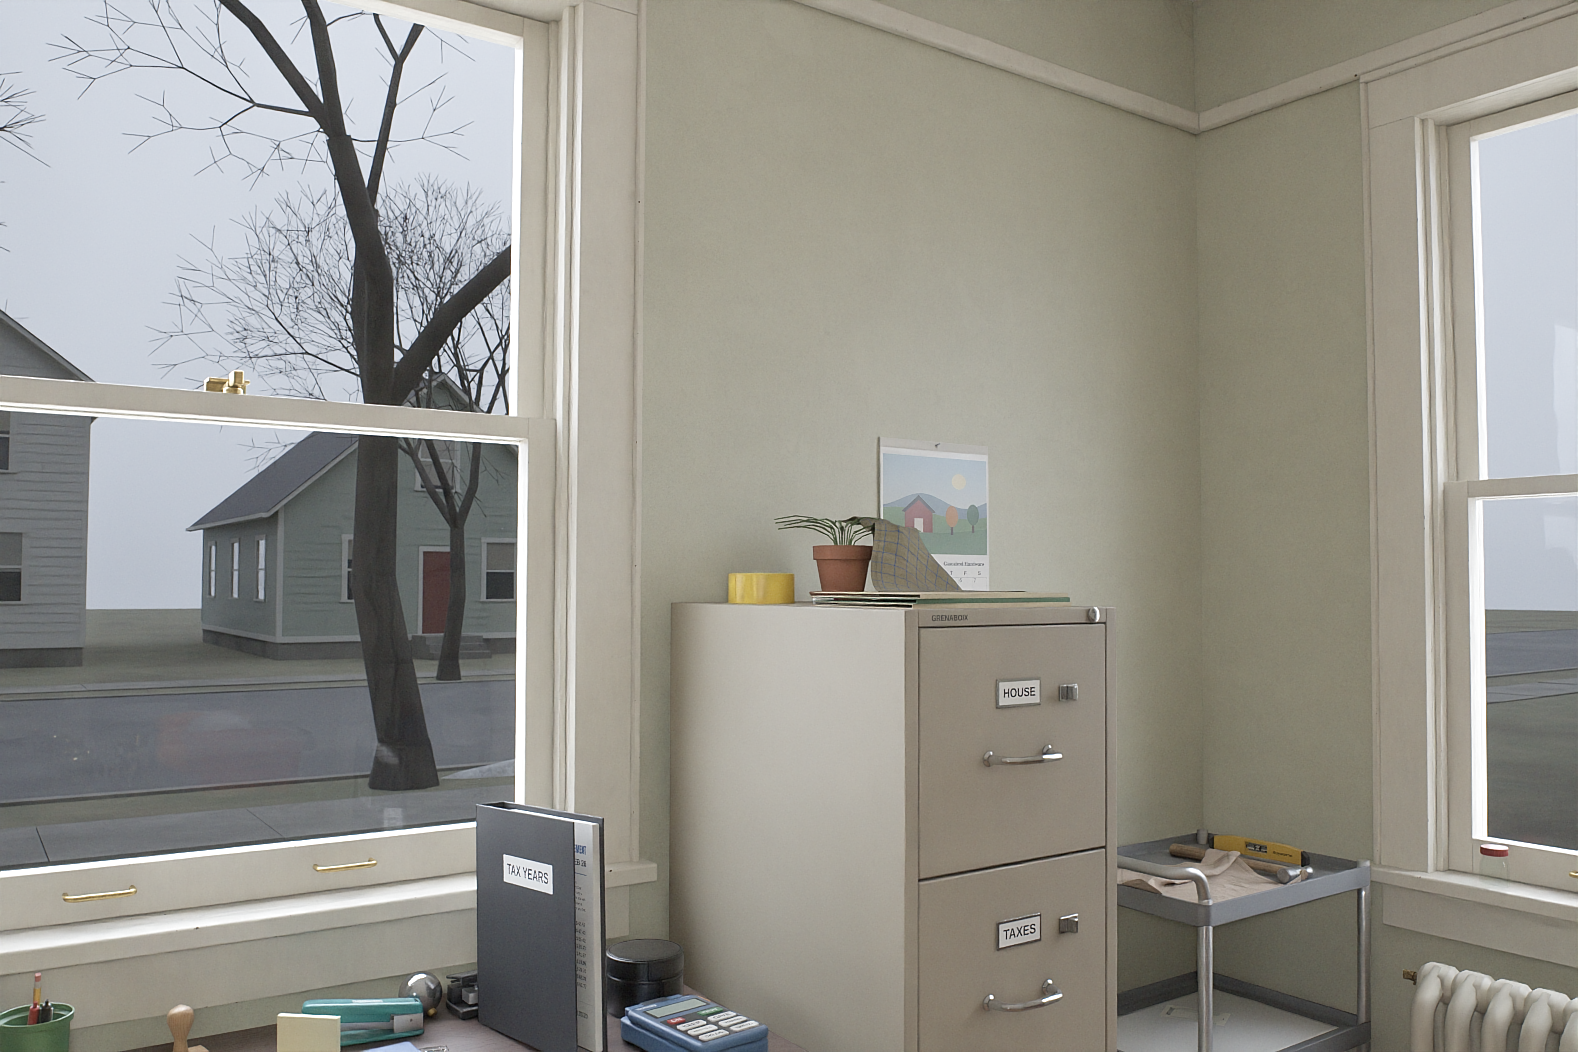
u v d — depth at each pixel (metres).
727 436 2.168
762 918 1.805
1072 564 2.657
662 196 2.108
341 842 1.809
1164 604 2.828
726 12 2.194
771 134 2.241
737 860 1.864
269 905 1.714
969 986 1.604
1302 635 2.689
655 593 2.077
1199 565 2.905
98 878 1.626
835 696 1.675
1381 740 2.513
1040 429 2.614
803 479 2.258
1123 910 2.718
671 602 2.094
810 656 1.724
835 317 2.312
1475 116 2.485
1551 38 2.268
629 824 2.013
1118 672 2.731
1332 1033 2.435
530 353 2.059
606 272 2.020
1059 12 2.692
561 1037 1.526
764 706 1.815
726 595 2.156
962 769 1.608
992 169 2.558
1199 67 2.945
